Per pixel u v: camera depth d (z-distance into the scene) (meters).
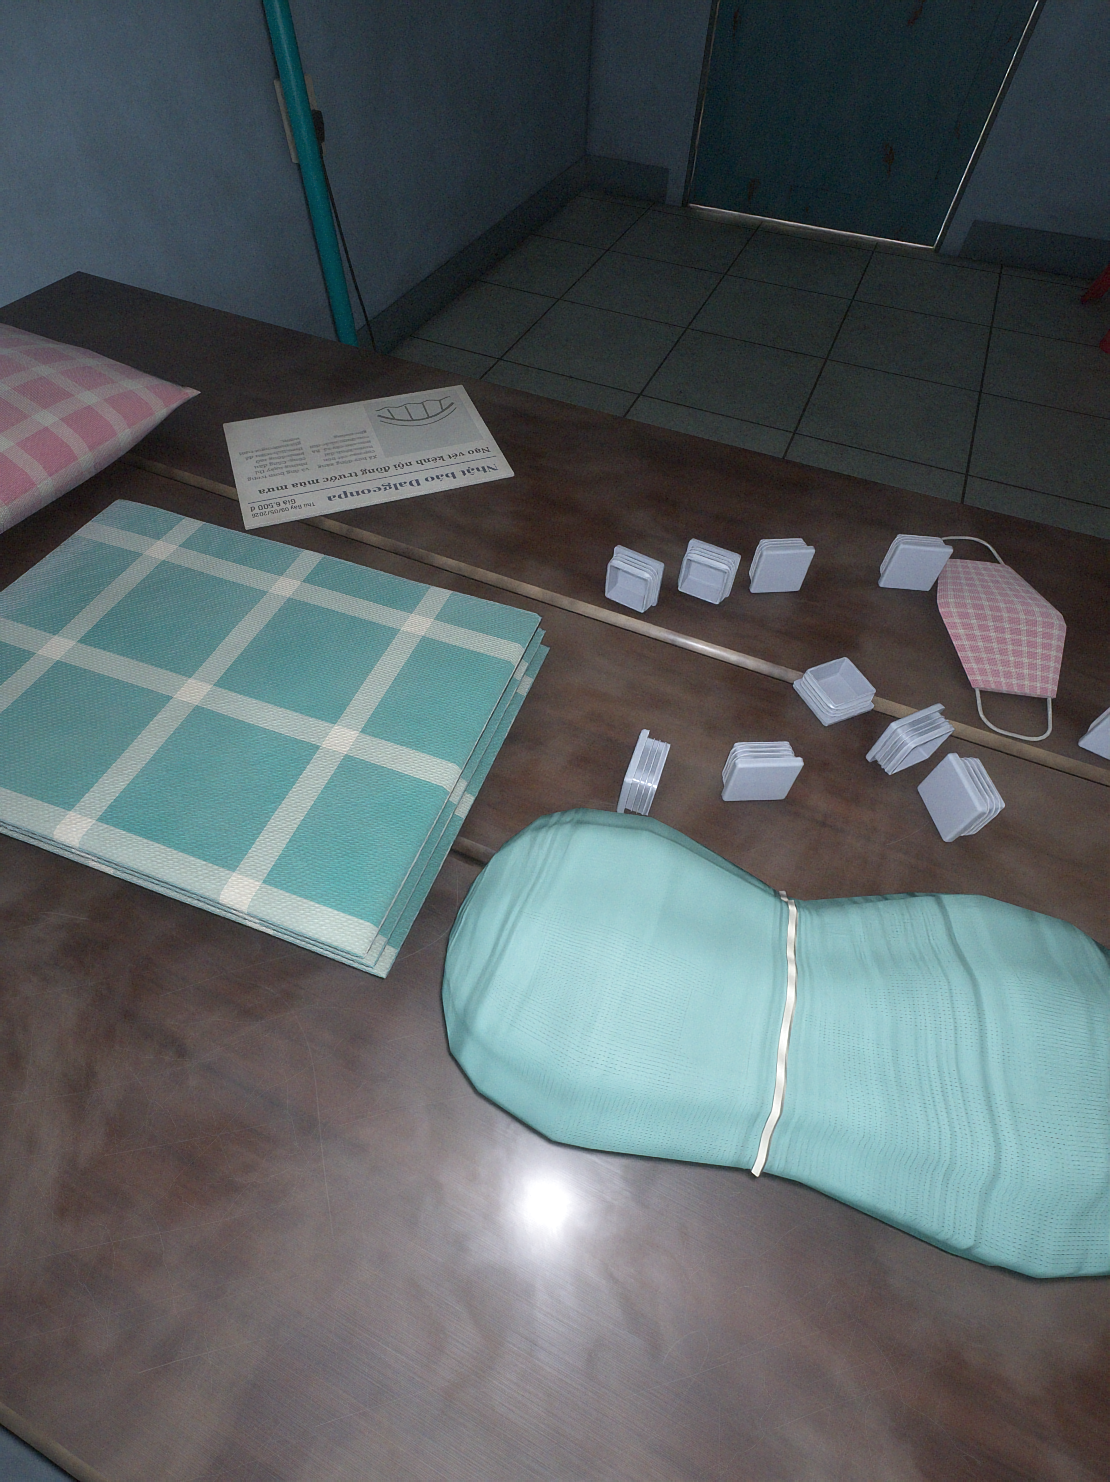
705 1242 0.371
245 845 0.430
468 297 2.042
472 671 0.516
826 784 0.542
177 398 0.757
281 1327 0.347
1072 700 0.598
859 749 0.562
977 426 1.705
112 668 0.508
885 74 2.065
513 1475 0.320
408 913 0.442
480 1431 0.328
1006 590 0.650
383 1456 0.323
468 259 2.031
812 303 2.078
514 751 0.552
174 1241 0.366
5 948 0.451
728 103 2.249
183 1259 0.361
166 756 0.465
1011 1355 0.349
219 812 0.443
